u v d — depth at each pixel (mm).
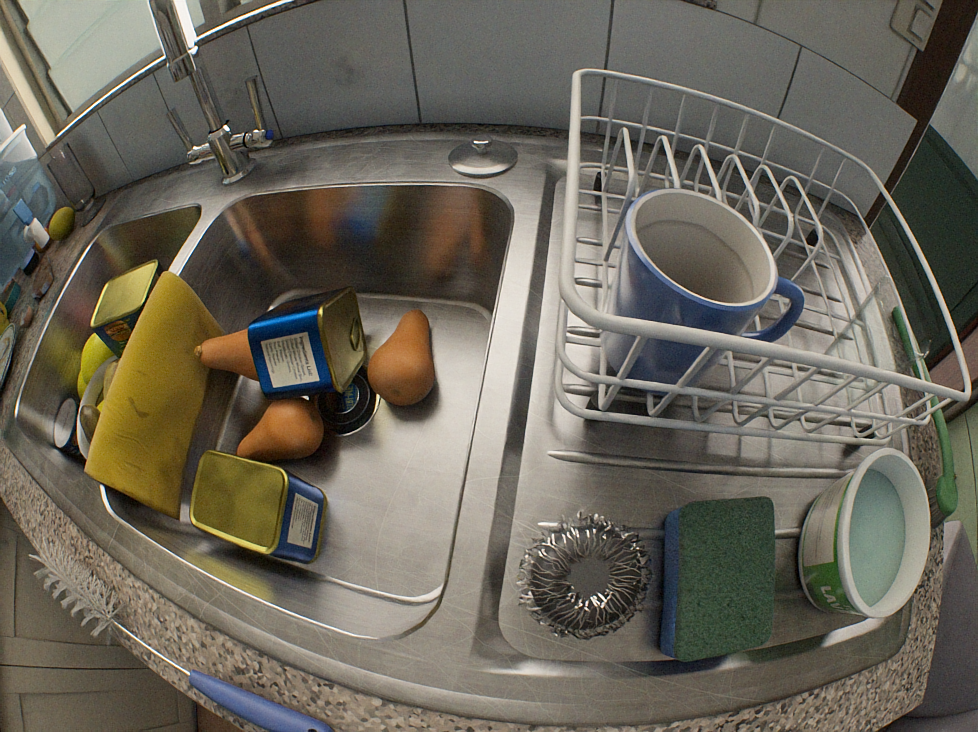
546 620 218
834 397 275
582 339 273
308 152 418
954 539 326
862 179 333
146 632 185
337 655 199
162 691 581
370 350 492
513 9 284
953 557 311
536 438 269
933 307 765
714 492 248
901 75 178
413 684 193
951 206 586
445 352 489
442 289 506
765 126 336
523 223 344
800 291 186
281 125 426
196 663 183
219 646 193
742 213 369
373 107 409
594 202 366
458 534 237
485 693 191
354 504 411
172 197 416
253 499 327
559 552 203
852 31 172
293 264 494
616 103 372
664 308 183
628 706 182
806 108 290
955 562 317
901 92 196
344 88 381
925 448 241
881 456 187
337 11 280
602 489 253
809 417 266
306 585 319
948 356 704
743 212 370
